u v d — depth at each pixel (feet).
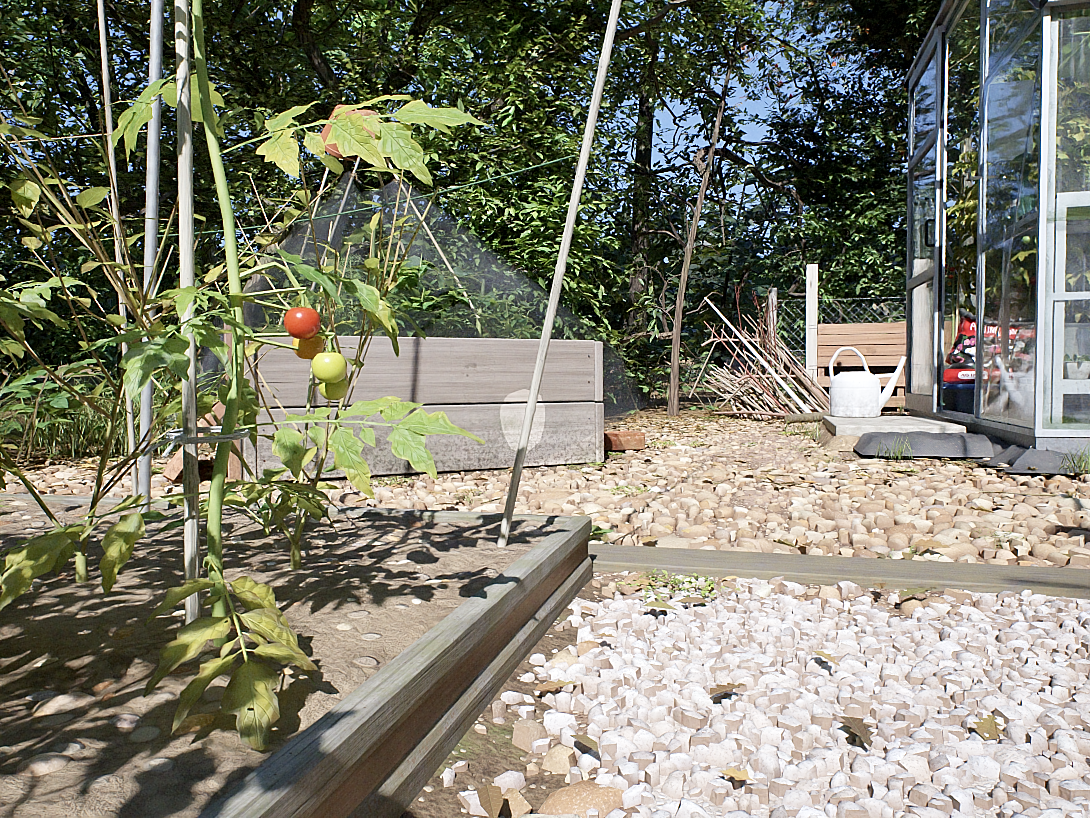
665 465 8.058
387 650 1.920
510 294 14.043
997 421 8.602
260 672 1.493
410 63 14.405
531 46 13.872
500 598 2.316
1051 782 1.737
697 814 1.618
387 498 6.140
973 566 3.588
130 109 2.229
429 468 1.808
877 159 23.260
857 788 1.768
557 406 7.943
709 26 15.696
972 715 2.076
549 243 14.211
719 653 2.576
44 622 2.108
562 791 1.758
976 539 4.283
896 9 20.527
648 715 2.138
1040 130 7.208
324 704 1.622
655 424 14.634
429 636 1.958
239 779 1.331
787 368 16.762
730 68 16.780
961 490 6.034
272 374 6.769
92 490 6.700
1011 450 7.727
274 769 1.304
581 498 5.960
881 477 6.997
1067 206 7.254
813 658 2.508
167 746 1.440
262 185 13.072
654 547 4.040
